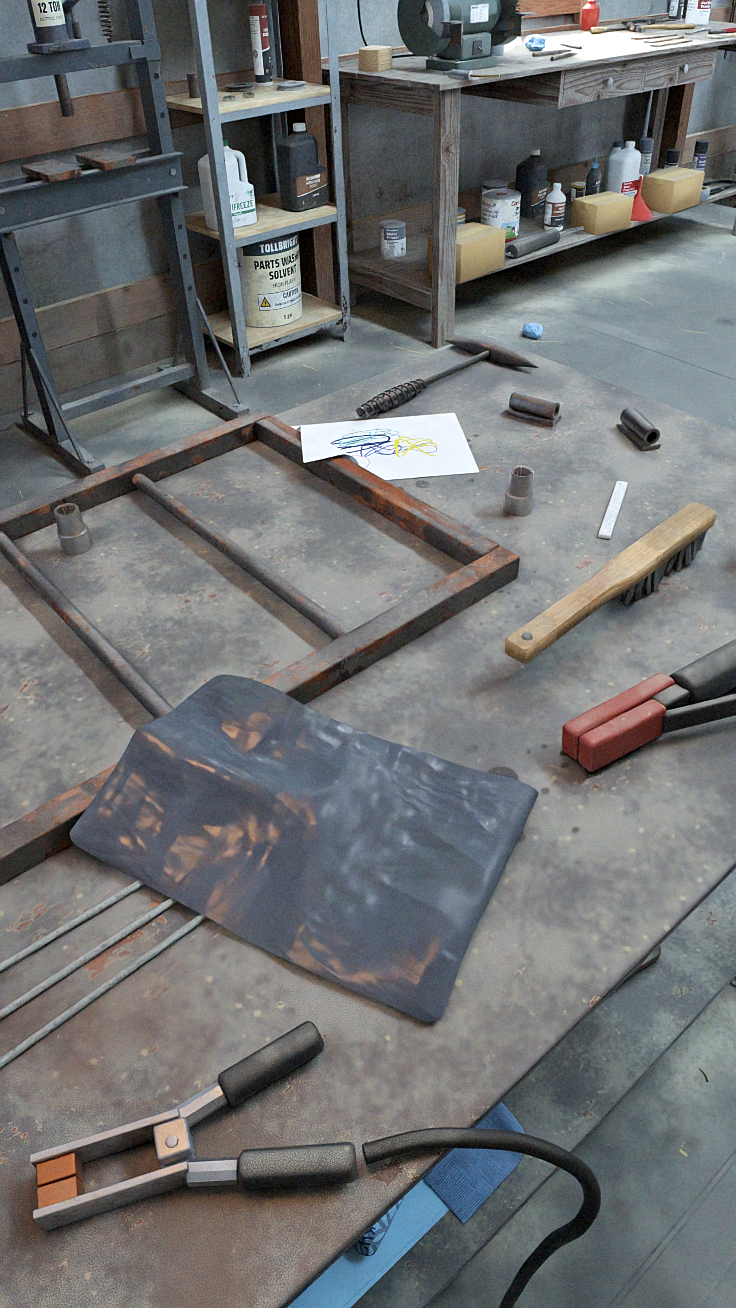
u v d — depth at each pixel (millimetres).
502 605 789
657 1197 1165
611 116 4324
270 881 569
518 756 653
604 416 1059
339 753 645
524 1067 481
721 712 651
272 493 947
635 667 722
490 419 1061
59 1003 517
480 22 2840
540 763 647
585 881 570
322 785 615
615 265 4021
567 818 609
